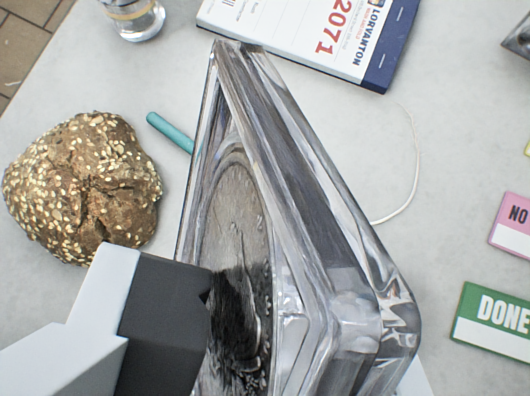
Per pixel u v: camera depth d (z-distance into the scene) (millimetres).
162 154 419
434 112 425
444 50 435
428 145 420
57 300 397
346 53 421
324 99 427
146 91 429
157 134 422
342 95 428
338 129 423
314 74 432
